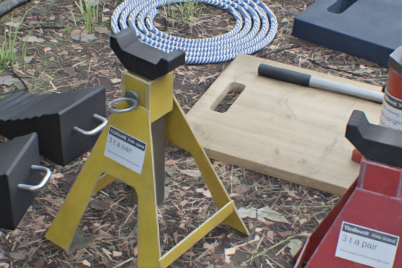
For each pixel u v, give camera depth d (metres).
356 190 0.864
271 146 1.275
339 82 1.439
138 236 1.015
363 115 0.850
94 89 1.252
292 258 1.095
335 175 1.219
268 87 1.418
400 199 0.851
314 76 1.453
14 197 1.105
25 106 1.318
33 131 1.249
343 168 1.234
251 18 1.668
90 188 1.050
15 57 1.509
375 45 1.515
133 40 0.983
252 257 1.093
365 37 1.532
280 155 1.256
